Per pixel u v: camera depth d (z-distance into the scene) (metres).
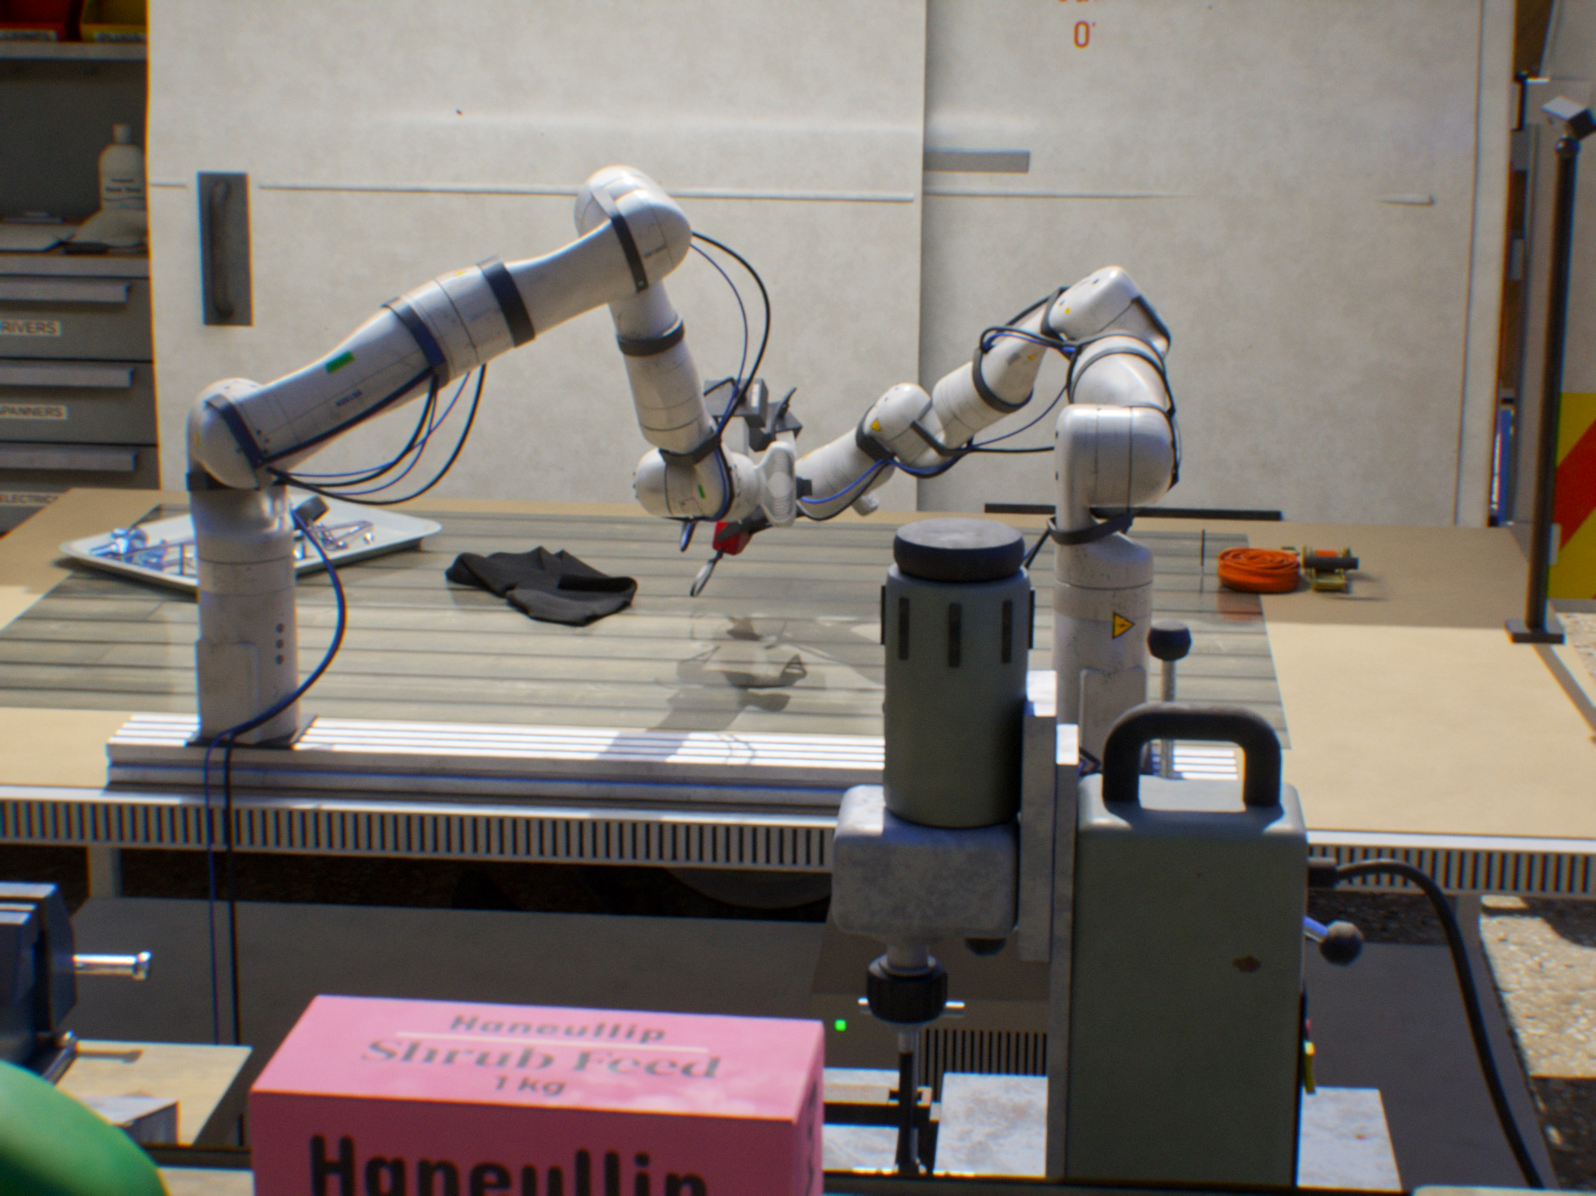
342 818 2.953
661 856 2.939
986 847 1.765
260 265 4.299
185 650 3.448
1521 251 5.810
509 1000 3.962
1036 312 4.316
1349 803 2.986
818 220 4.232
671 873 4.589
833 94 4.217
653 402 3.133
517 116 4.244
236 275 4.302
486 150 4.246
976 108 4.278
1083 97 4.269
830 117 4.218
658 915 4.592
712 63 4.223
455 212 4.263
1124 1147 1.797
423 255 4.280
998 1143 2.059
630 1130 0.847
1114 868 1.756
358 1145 0.857
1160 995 1.773
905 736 1.766
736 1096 0.855
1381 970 4.096
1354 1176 2.016
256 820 2.956
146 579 3.729
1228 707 1.777
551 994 3.983
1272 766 1.777
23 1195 0.873
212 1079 2.144
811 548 3.931
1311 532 4.048
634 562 3.851
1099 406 2.887
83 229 4.866
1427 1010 3.965
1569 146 3.423
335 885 5.028
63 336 4.767
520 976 4.041
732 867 2.976
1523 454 4.509
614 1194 0.852
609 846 2.940
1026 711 1.749
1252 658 3.466
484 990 3.994
